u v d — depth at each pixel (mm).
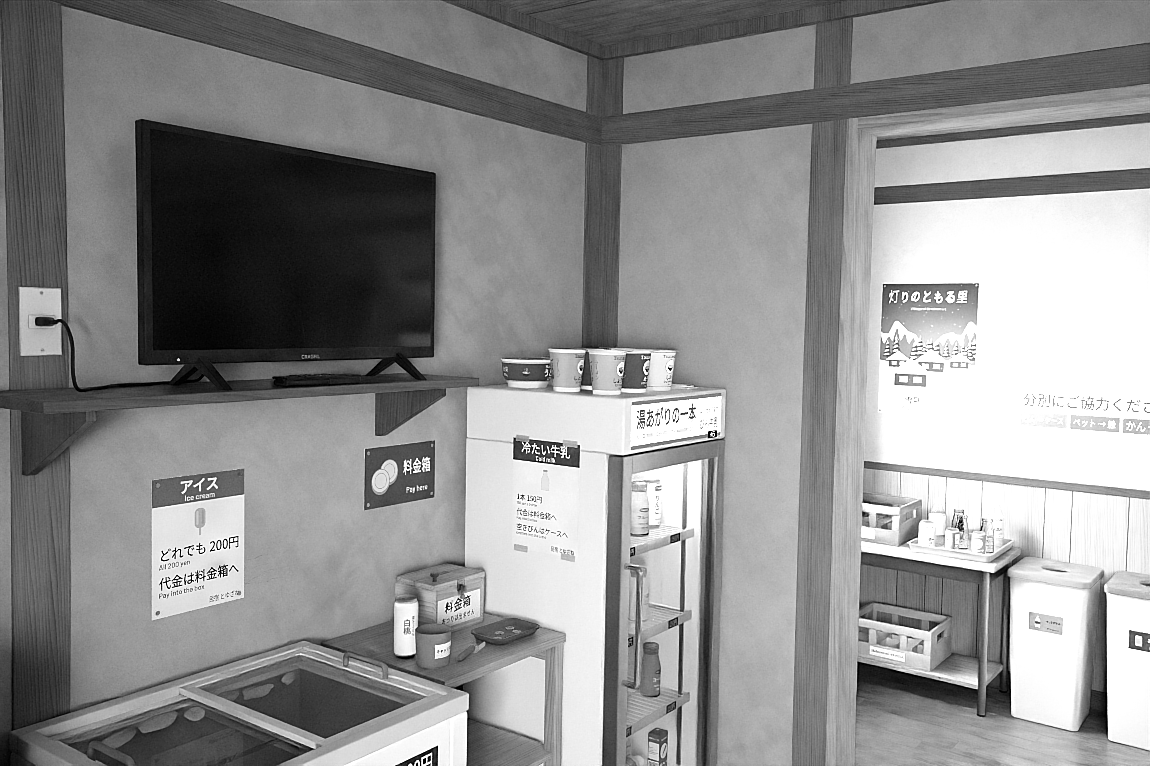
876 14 2608
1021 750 3757
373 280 2224
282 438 2235
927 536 4179
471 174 2678
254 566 2195
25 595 1809
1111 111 2401
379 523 2480
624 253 3102
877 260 4657
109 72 1886
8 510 1783
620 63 3077
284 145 2023
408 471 2547
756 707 2890
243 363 2145
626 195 3089
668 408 2499
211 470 2098
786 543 2813
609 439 2369
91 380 1887
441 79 2561
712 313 2926
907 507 4345
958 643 4507
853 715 2835
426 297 2358
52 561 1842
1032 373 4280
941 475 4513
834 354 2702
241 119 2112
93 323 1884
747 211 2846
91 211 1871
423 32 2514
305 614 2313
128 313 1937
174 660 2055
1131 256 4048
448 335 2639
